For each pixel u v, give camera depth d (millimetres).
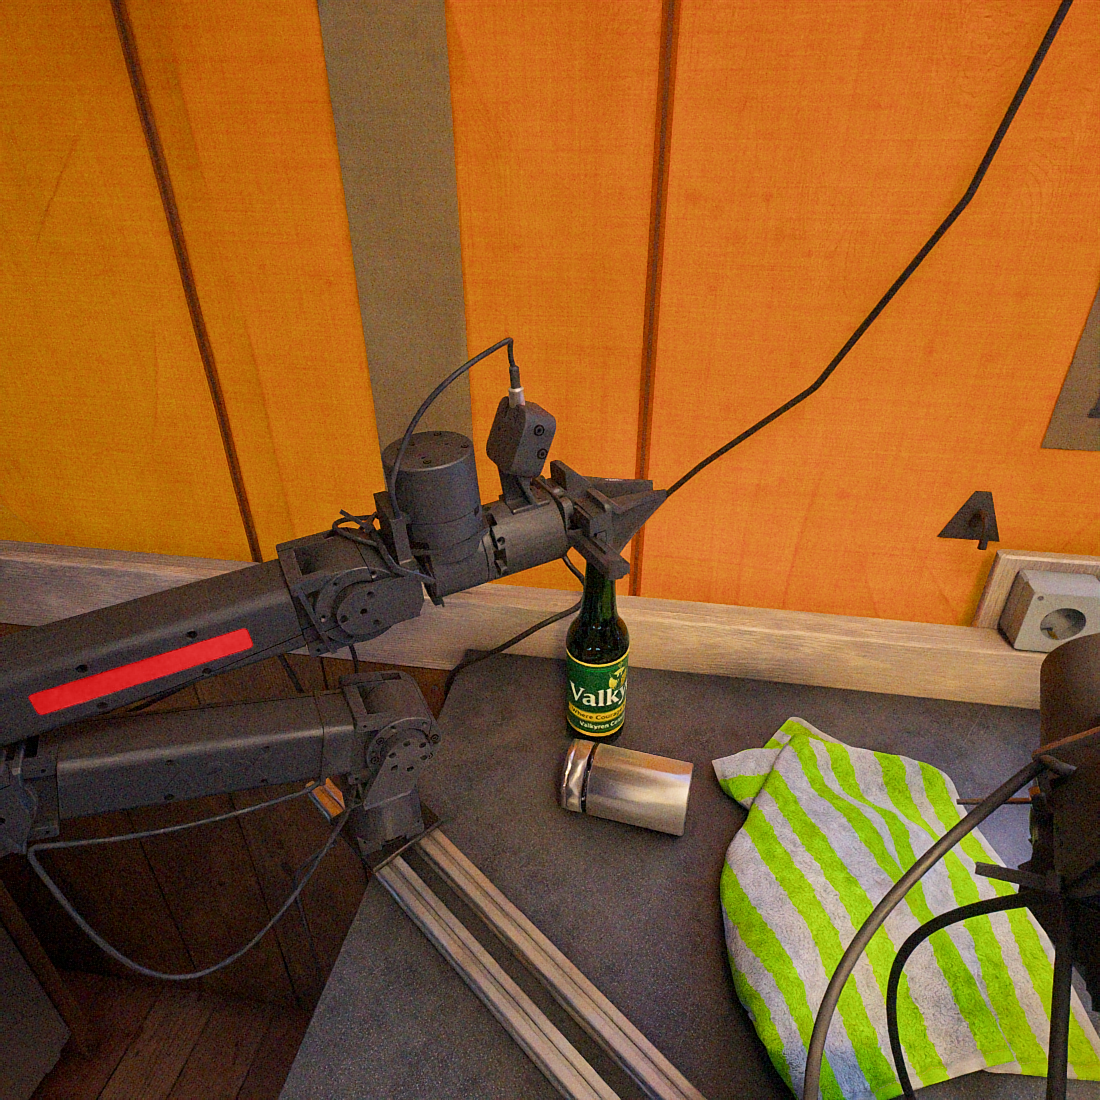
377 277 766
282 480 918
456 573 523
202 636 463
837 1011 514
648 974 557
